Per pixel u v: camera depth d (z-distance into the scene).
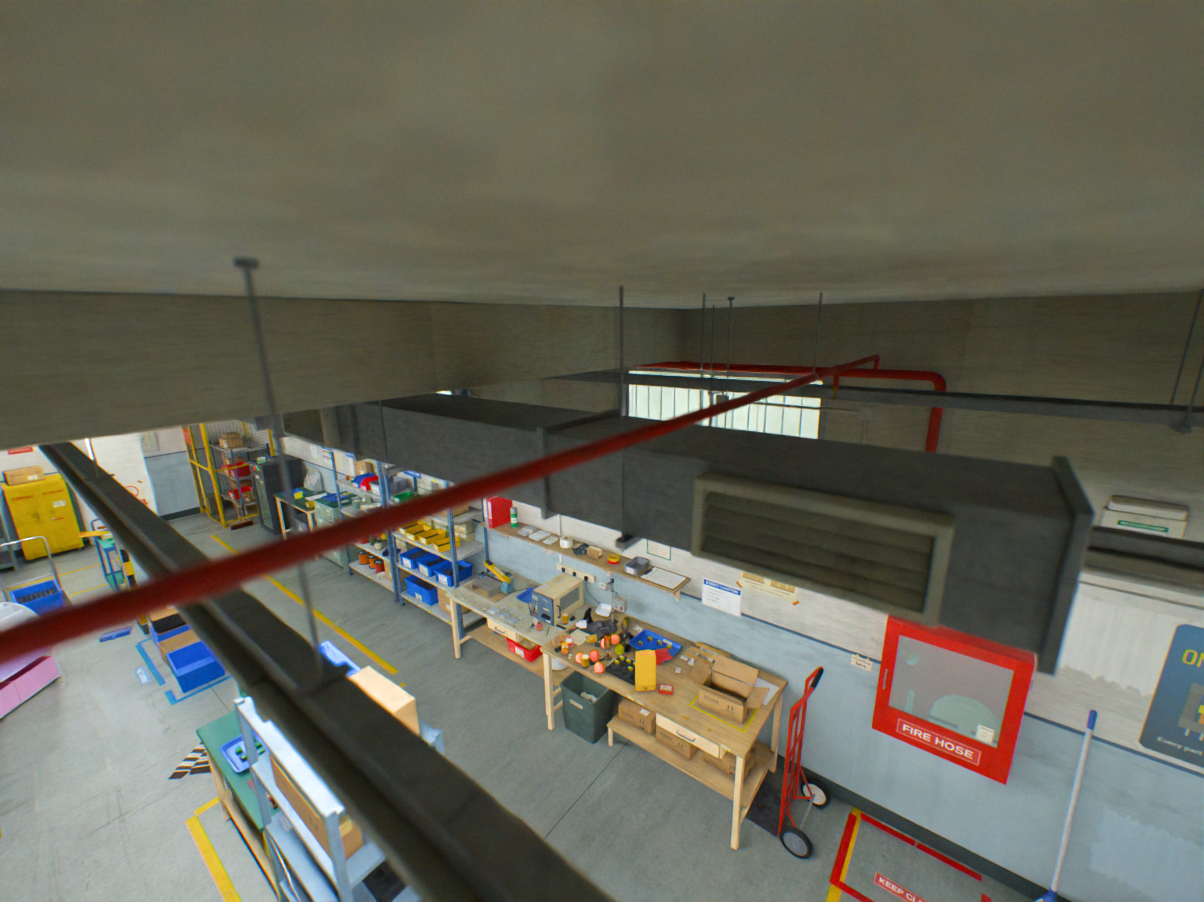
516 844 0.567
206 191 0.336
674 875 3.052
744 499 1.174
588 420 1.749
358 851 1.994
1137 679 2.416
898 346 2.737
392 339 1.807
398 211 0.403
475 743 4.038
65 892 3.010
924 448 2.762
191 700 4.553
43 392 1.153
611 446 0.815
